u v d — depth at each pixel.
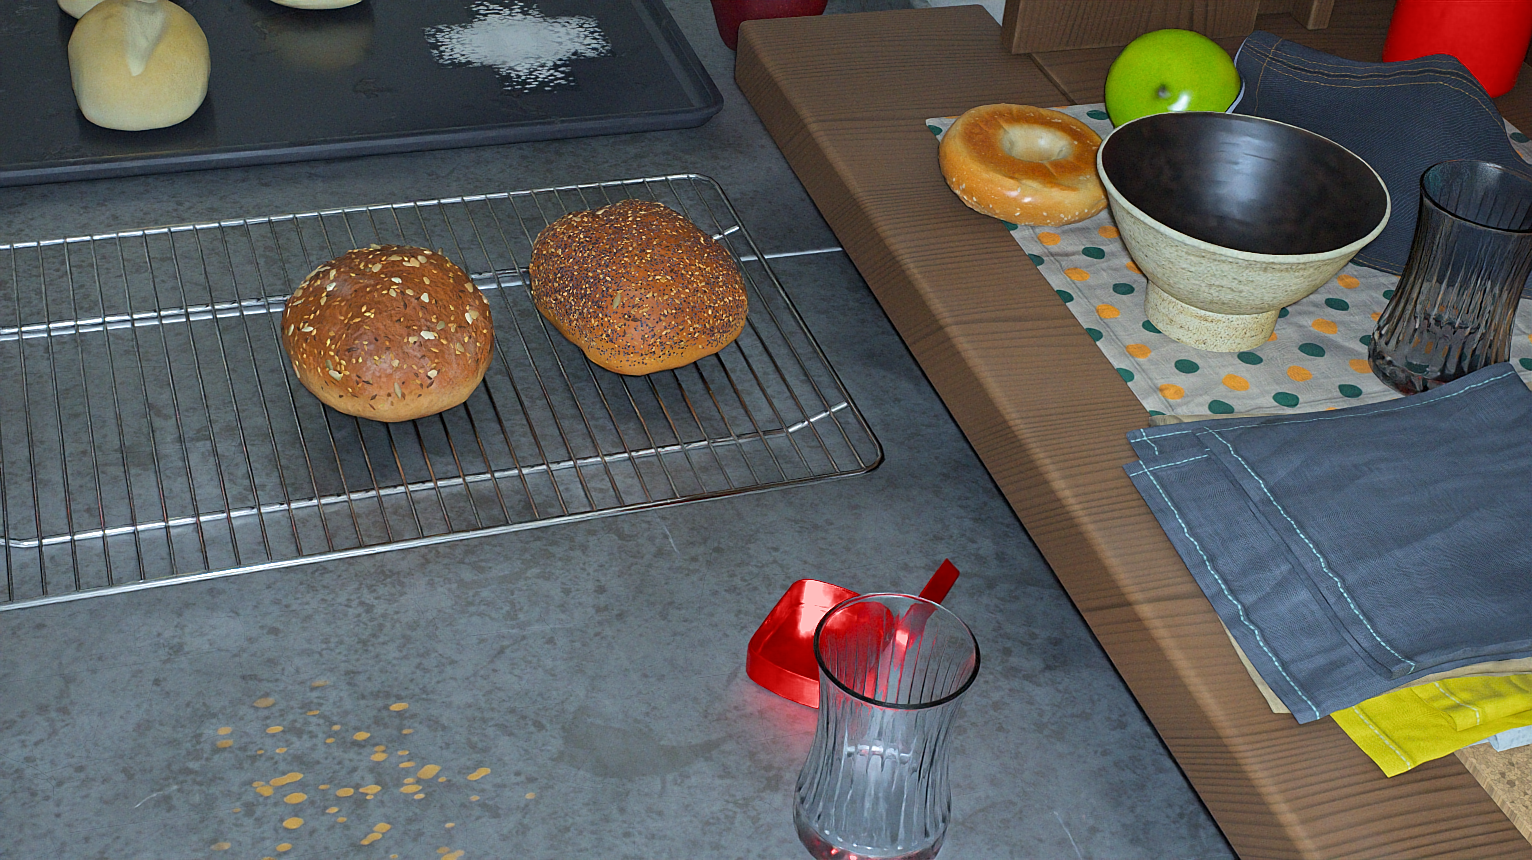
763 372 0.989
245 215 1.066
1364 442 0.818
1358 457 0.807
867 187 0.982
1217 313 0.874
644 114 1.158
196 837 0.728
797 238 1.093
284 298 1.002
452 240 1.063
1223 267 0.830
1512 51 1.095
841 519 0.903
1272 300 0.851
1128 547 0.776
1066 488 0.804
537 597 0.845
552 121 1.142
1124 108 0.992
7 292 0.992
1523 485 0.795
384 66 1.204
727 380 0.981
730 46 1.258
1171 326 0.890
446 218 1.046
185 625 0.815
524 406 0.921
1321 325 0.913
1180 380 0.869
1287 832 0.669
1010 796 0.776
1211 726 0.709
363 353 0.878
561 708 0.794
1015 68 1.099
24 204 1.058
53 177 1.069
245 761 0.759
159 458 0.899
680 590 0.856
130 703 0.778
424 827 0.740
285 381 0.923
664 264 0.940
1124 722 0.814
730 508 0.903
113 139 1.111
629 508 0.870
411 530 0.873
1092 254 0.947
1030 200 0.942
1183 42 0.985
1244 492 0.789
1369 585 0.739
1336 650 0.722
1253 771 0.688
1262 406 0.858
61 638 0.803
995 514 0.915
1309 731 0.703
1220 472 0.804
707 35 1.282
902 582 0.872
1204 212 0.920
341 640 0.815
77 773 0.748
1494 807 0.681
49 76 1.162
